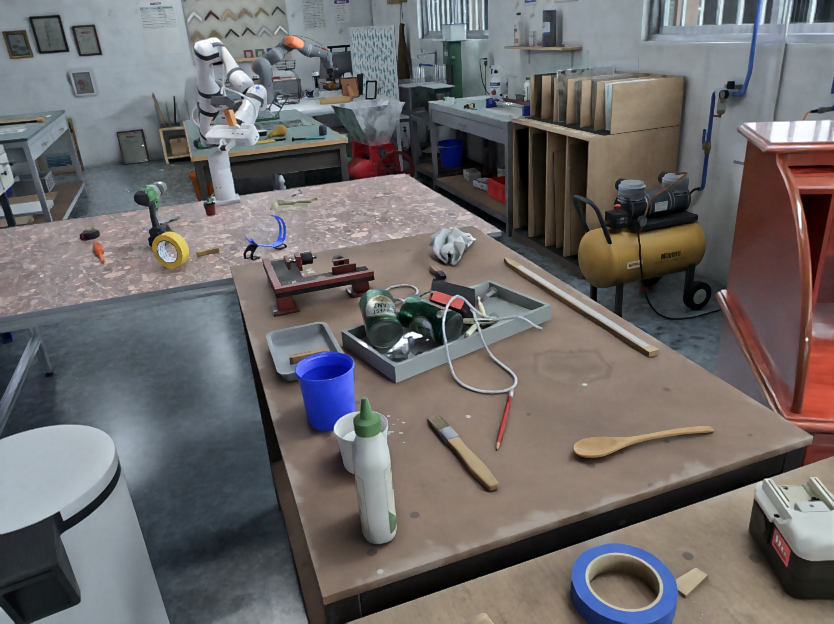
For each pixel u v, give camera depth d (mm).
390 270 1729
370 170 5808
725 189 3462
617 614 680
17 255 2485
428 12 7093
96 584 1267
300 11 8365
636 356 1225
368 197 2968
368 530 815
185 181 7067
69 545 1206
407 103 6416
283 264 1675
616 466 937
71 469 1265
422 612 727
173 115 8301
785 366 1222
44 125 5257
